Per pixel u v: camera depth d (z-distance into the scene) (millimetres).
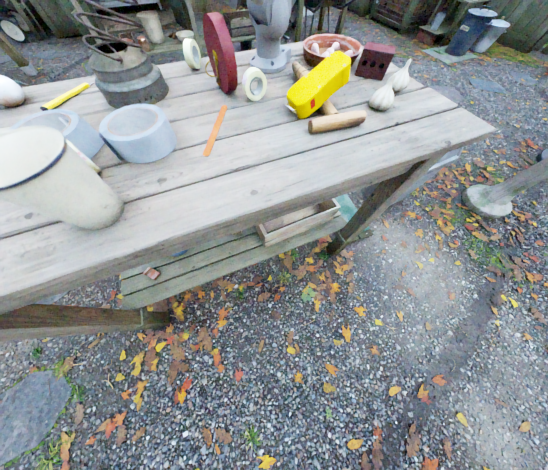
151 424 762
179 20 2826
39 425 753
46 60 2351
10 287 217
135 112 319
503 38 2578
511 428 756
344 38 510
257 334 916
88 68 2243
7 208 271
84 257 235
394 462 710
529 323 938
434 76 2172
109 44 370
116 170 308
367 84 444
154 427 757
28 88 433
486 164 1482
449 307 975
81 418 762
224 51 333
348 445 727
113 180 297
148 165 313
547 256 1112
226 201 277
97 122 370
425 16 2751
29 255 236
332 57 338
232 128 362
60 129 328
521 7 2372
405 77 398
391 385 820
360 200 1304
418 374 840
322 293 1006
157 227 256
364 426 760
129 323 660
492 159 1510
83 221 228
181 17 2727
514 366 854
